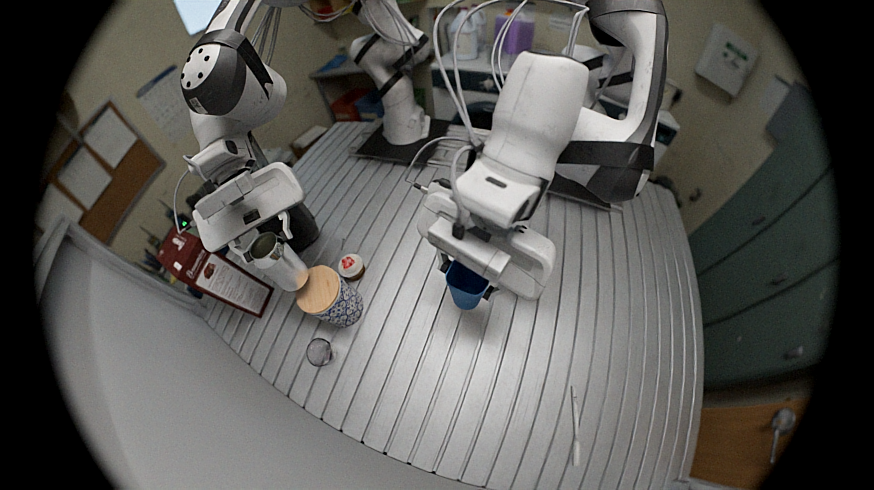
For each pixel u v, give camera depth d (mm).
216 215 265
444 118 1297
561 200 659
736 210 572
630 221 602
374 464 300
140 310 245
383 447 364
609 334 443
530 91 169
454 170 203
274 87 242
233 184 224
